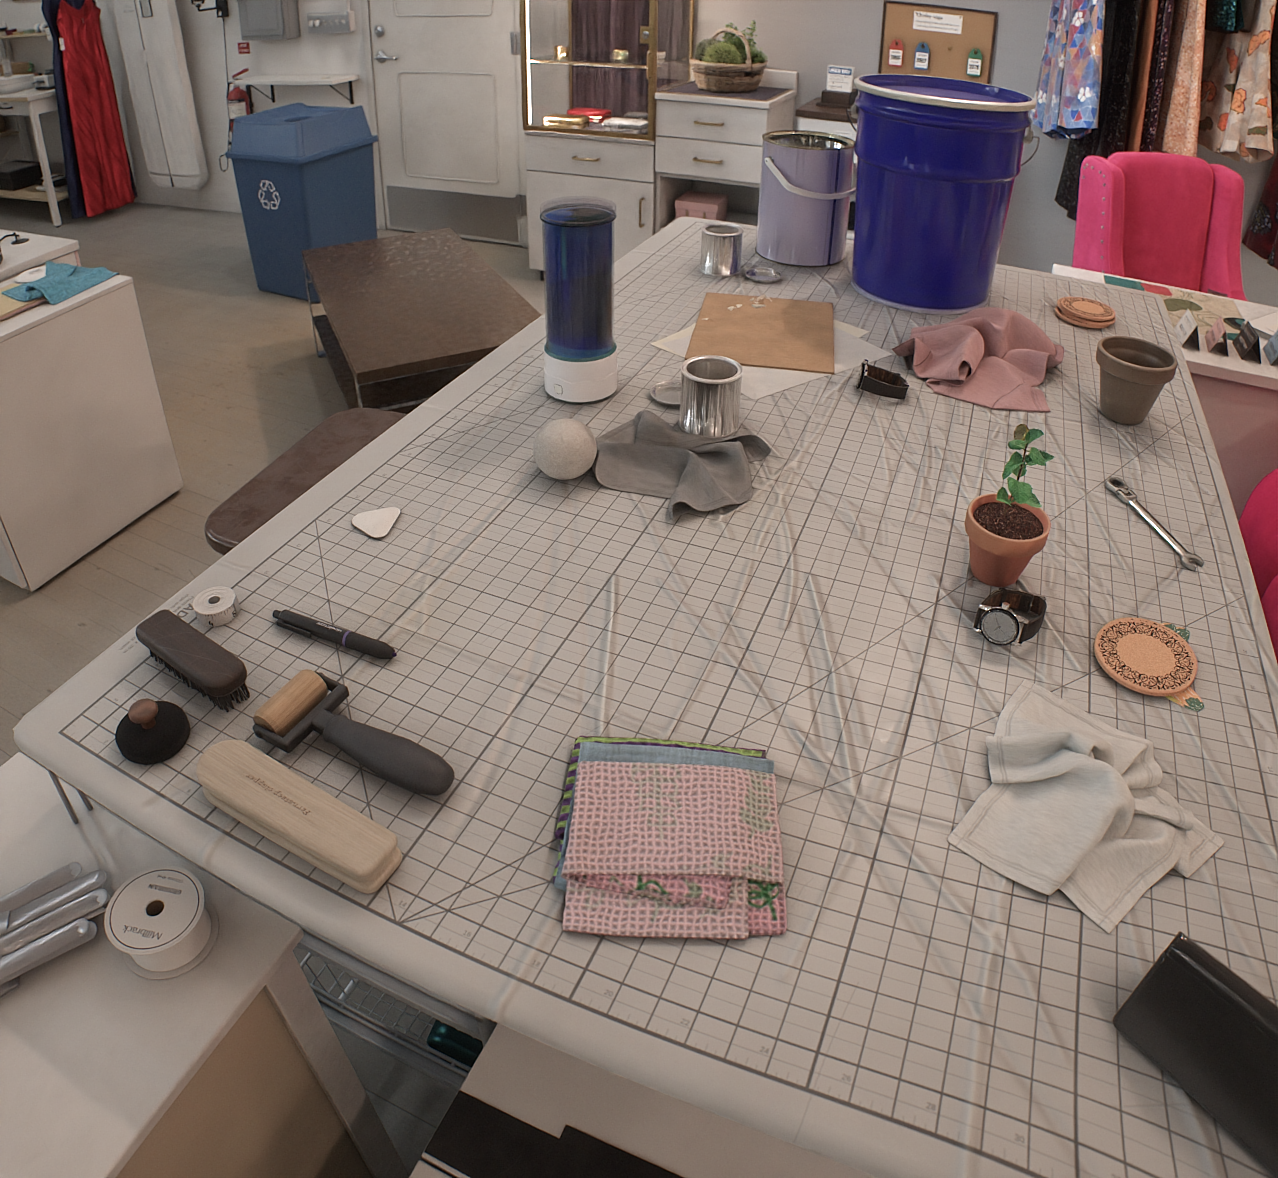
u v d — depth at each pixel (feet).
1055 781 2.022
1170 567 2.846
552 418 3.761
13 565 6.808
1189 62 8.898
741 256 5.661
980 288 4.857
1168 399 3.988
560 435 3.231
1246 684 2.331
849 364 4.257
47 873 2.244
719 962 1.693
